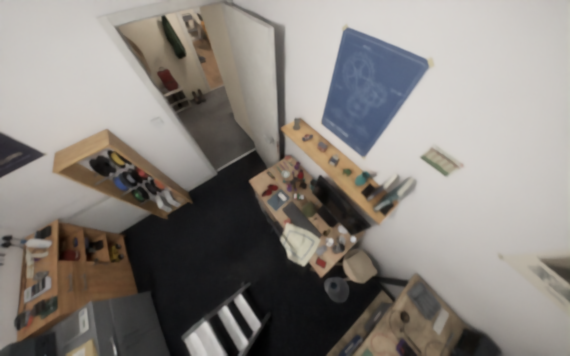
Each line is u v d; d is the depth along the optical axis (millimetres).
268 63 981
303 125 1291
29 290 1022
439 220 783
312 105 1133
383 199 873
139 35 2400
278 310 1704
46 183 1200
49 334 978
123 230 2118
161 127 1550
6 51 694
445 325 962
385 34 558
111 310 1233
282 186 1693
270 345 1542
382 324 980
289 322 1647
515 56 350
